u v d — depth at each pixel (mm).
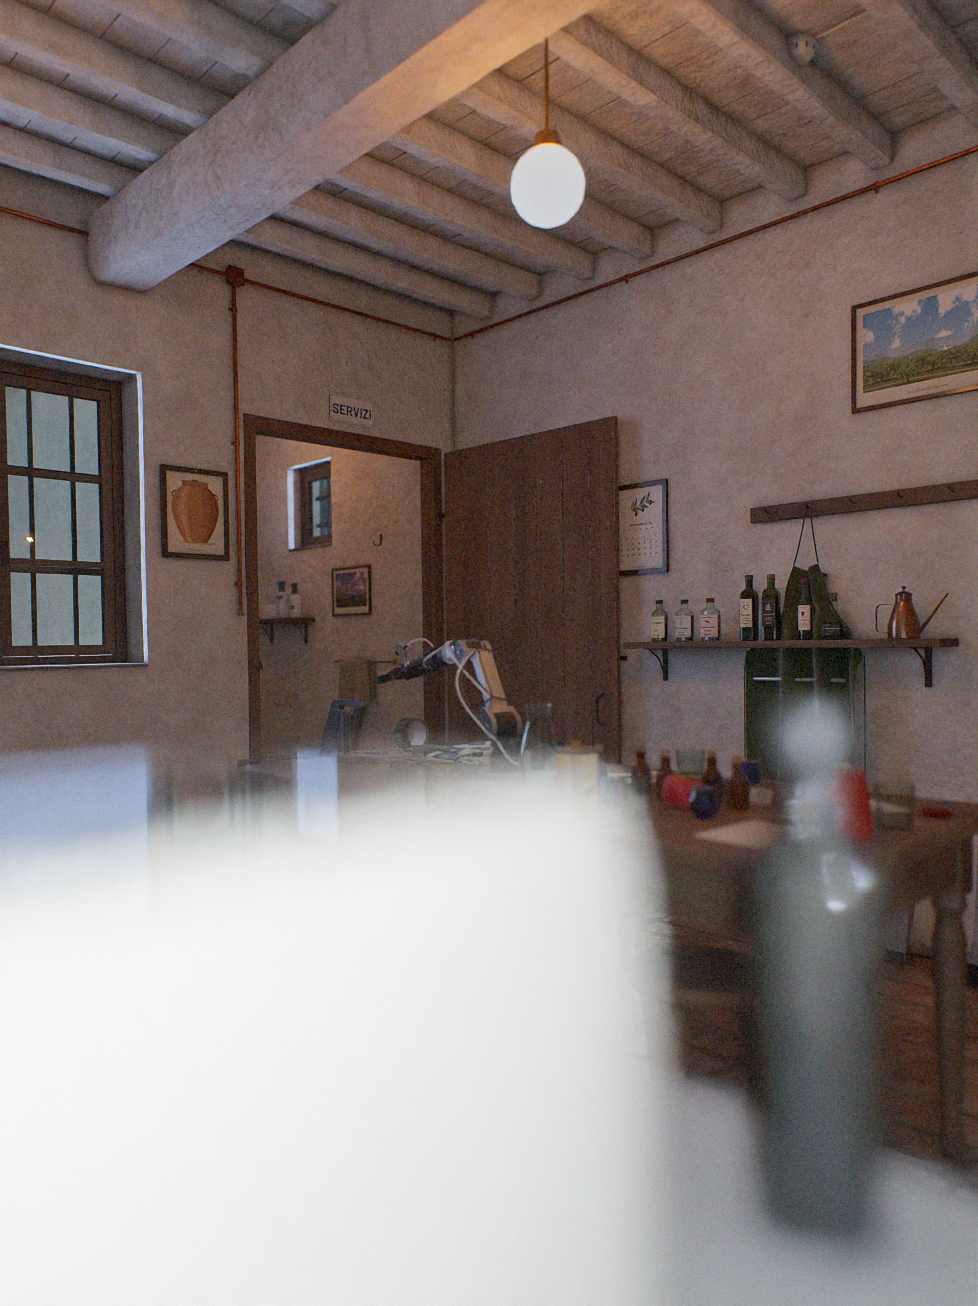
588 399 4340
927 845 1732
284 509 6237
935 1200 387
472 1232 203
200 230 3238
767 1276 342
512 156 3422
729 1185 398
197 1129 157
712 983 1820
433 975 198
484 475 4650
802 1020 1583
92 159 3384
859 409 3410
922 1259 351
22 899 157
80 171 3355
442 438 4958
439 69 2350
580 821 247
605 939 247
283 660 6289
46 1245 139
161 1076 153
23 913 150
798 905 1577
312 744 6060
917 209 3267
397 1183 188
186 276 3956
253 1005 166
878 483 3381
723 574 3847
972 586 3163
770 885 1622
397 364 4745
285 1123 169
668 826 1851
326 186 3628
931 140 3230
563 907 233
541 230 4038
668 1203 386
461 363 4958
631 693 4199
